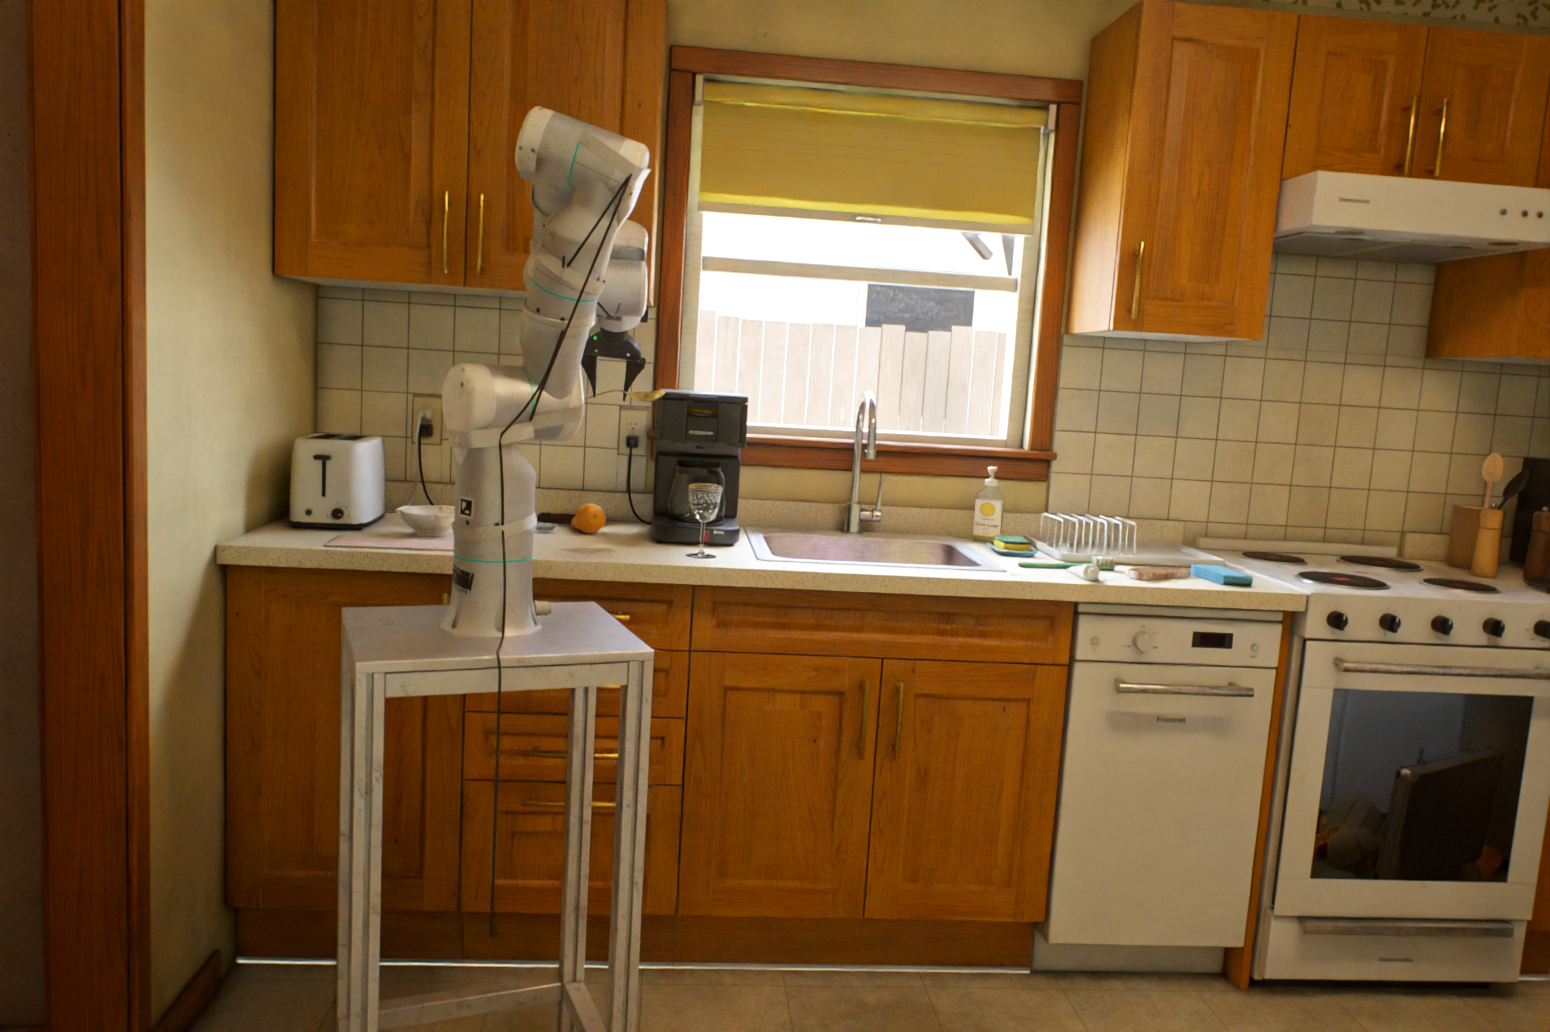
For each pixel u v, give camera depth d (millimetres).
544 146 1669
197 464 2118
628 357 2297
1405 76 2603
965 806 2464
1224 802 2499
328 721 2325
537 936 2487
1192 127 2578
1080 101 2850
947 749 2444
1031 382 2960
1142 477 2999
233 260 2240
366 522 2505
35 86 1742
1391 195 2491
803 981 2498
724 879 2446
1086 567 2411
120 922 1917
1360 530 3068
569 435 1883
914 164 2873
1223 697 2468
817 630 2394
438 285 2496
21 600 1934
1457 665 2461
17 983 2016
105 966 1924
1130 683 2389
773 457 2903
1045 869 2497
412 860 2382
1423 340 3015
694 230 2870
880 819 2450
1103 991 2532
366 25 2406
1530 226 2526
